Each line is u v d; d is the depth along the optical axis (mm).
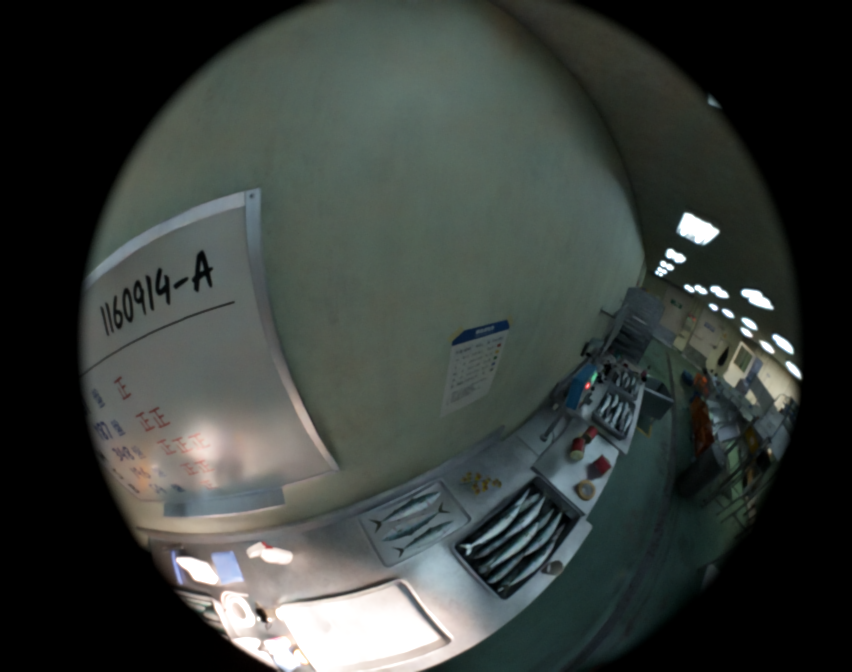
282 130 107
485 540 577
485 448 1040
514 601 334
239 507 240
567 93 226
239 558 232
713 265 806
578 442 982
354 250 253
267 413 258
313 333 274
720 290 1082
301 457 343
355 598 313
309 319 261
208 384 172
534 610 501
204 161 61
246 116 62
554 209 443
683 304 4453
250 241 150
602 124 355
